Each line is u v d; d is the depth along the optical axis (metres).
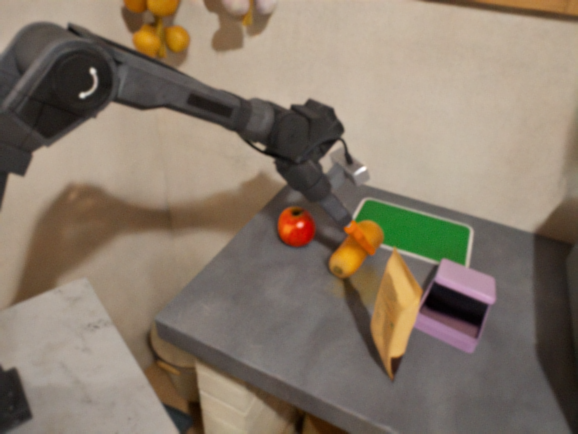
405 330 0.488
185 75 0.465
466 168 0.843
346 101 0.885
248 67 0.948
